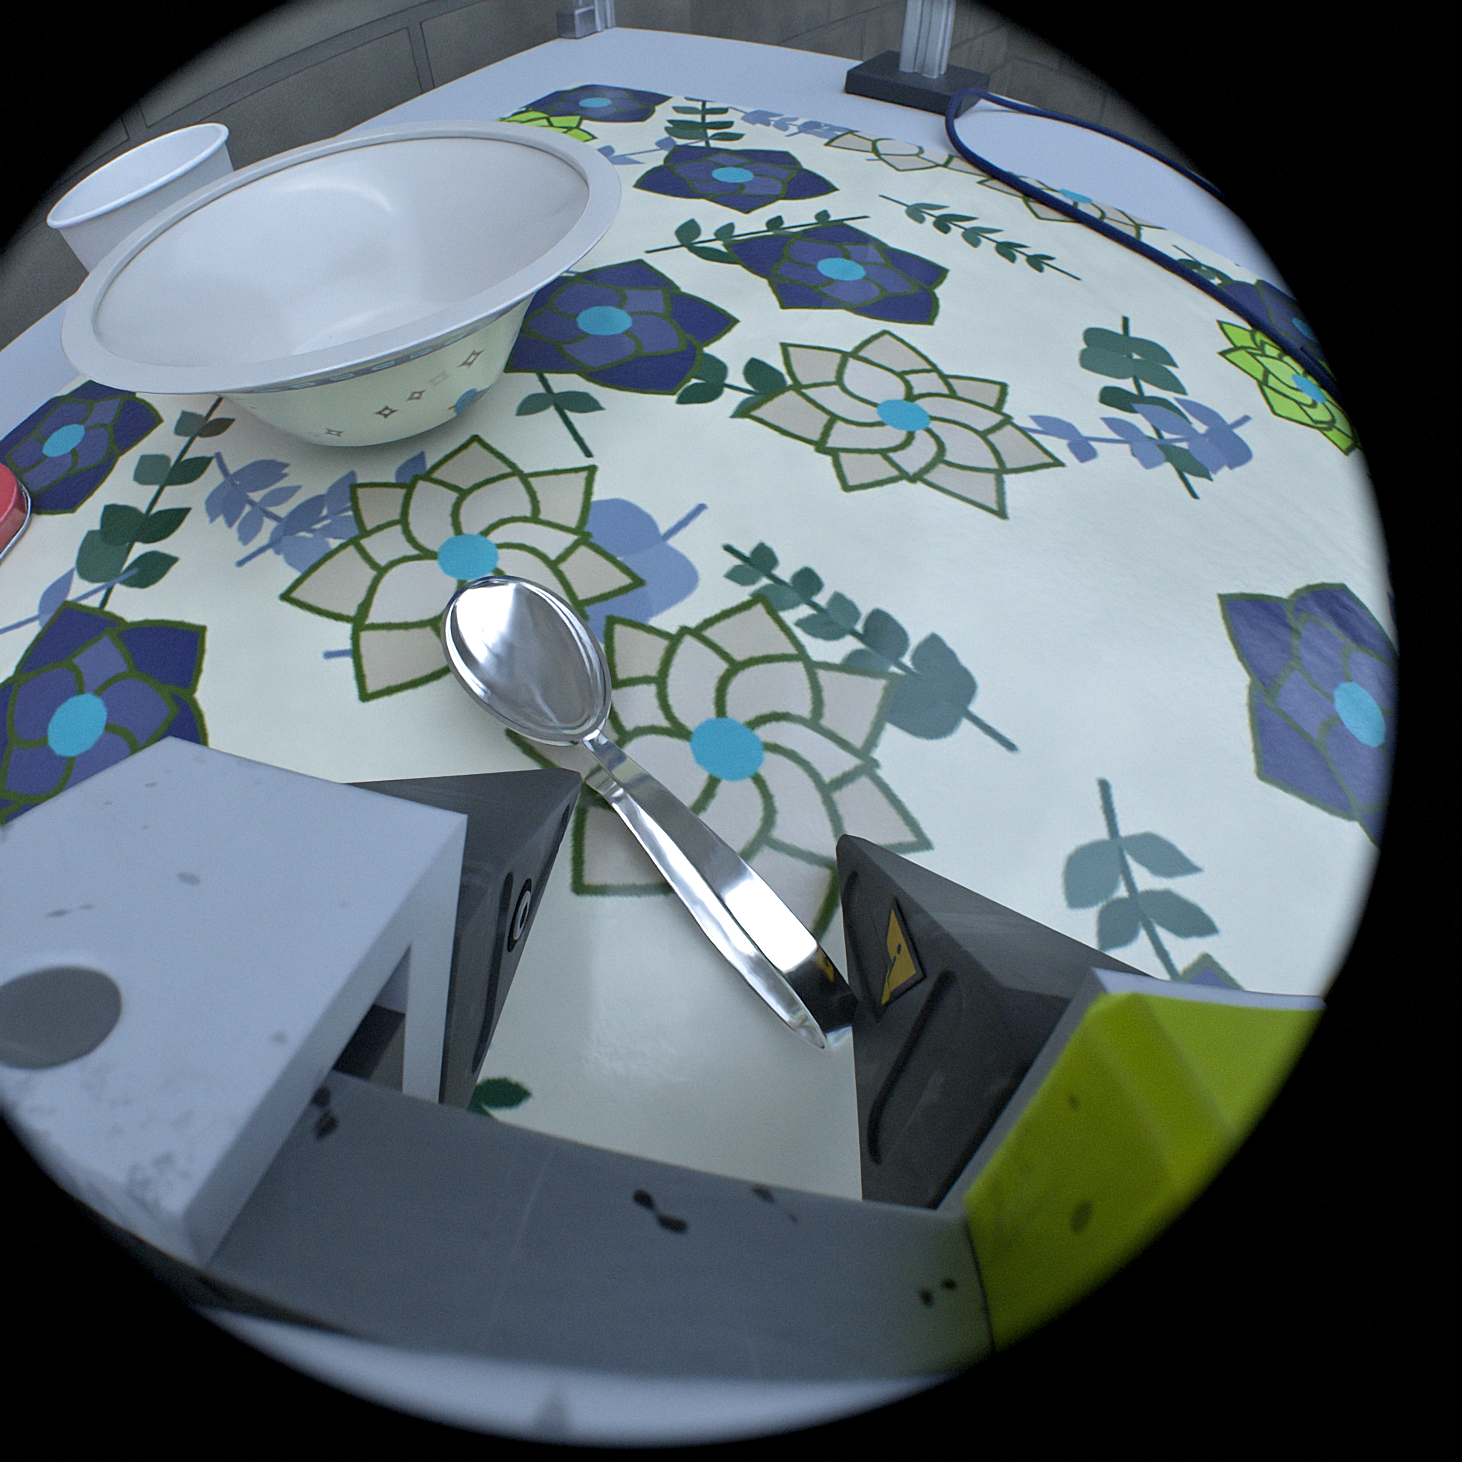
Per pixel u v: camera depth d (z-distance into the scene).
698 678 0.131
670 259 0.210
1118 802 0.113
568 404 0.175
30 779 0.127
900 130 0.268
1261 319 0.184
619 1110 0.095
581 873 0.113
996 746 0.120
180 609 0.147
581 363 0.183
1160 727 0.120
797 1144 0.091
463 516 0.156
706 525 0.151
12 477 0.160
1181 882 0.105
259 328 0.167
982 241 0.212
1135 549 0.141
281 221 0.167
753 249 0.211
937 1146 0.052
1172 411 0.165
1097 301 0.192
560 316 0.196
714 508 0.153
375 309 0.185
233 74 0.273
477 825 0.066
